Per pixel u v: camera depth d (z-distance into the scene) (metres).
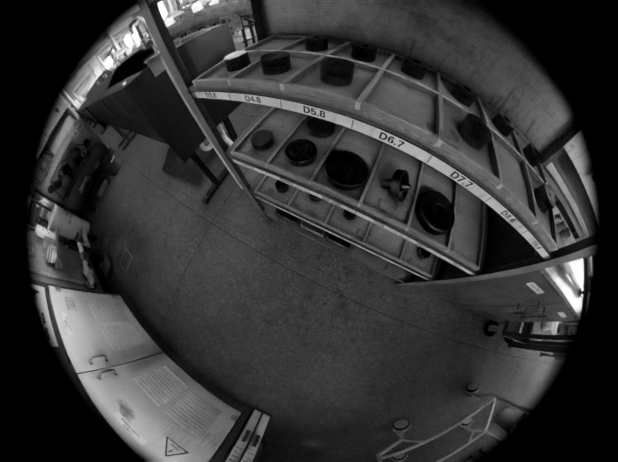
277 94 0.214
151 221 1.062
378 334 0.833
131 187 1.186
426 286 0.740
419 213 0.383
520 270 0.213
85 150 0.800
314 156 0.432
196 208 1.081
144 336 0.656
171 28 1.340
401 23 0.181
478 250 0.365
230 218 1.052
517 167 0.172
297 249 0.988
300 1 0.197
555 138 0.116
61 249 0.462
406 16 0.159
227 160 0.490
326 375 0.767
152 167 1.238
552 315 0.216
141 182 1.193
